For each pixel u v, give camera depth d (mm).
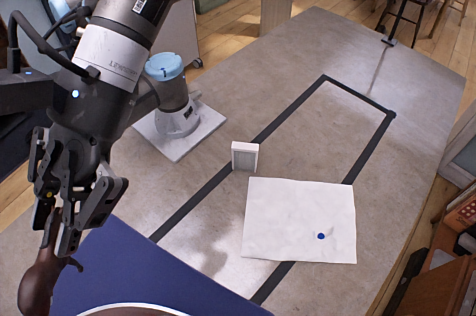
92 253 572
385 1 2854
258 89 862
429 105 821
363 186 658
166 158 721
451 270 751
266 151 725
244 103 827
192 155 724
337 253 563
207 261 568
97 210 215
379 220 604
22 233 598
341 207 623
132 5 202
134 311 337
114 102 216
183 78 637
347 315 491
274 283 537
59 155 234
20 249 574
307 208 621
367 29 1092
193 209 637
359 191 650
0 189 1491
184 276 546
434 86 878
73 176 222
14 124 1768
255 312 502
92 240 590
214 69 926
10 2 1370
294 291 526
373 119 784
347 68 925
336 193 644
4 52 1827
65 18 288
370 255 559
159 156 725
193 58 1968
